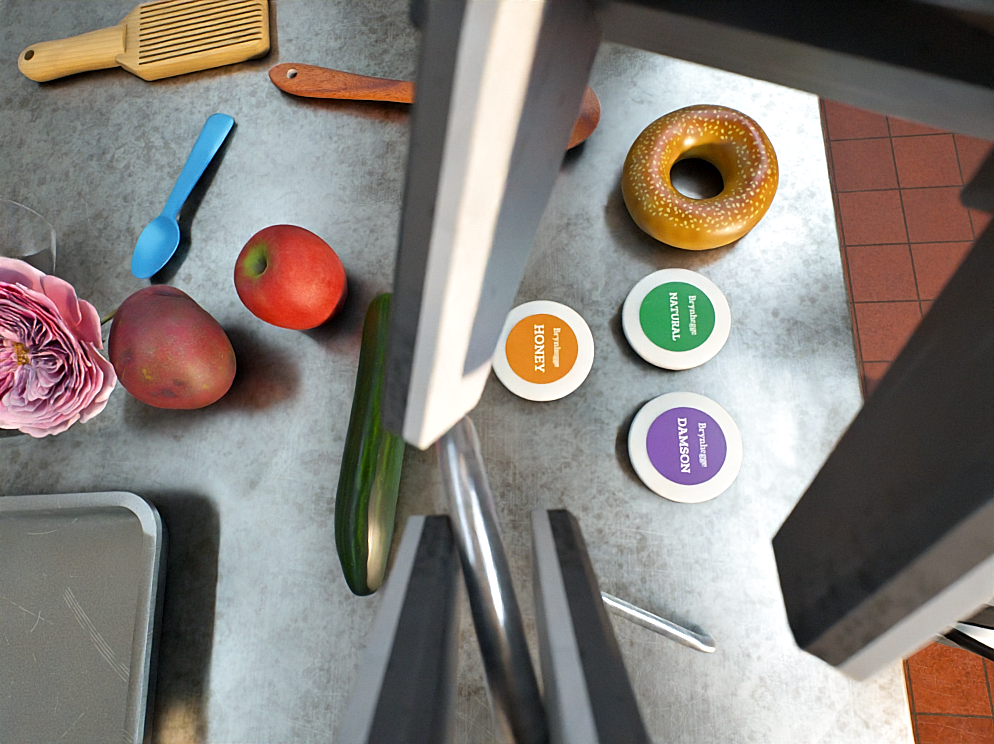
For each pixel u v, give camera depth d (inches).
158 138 15.18
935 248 45.42
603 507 11.60
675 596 11.05
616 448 11.84
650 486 11.07
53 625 12.33
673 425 11.23
